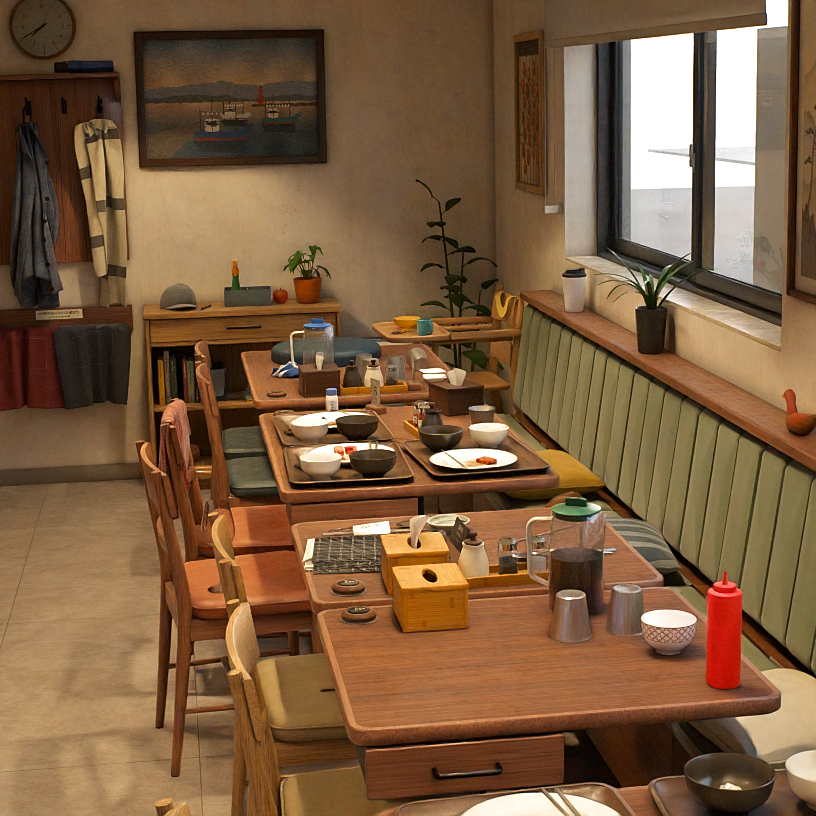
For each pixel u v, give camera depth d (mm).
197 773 4071
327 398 4837
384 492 3949
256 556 4354
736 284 4533
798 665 3504
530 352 5978
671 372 4378
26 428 7073
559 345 5613
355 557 3304
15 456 7090
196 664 4369
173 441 4437
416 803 2169
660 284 4615
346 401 5110
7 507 6737
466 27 7017
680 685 2615
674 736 3317
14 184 6728
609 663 2723
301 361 5659
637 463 4634
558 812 2136
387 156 7075
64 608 5400
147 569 5822
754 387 4051
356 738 2472
